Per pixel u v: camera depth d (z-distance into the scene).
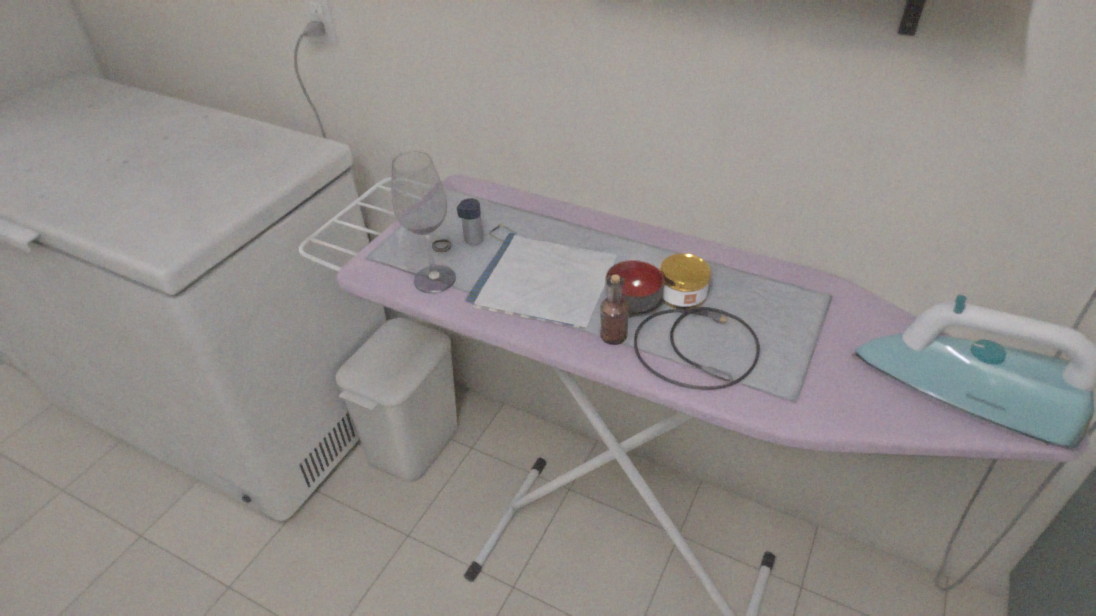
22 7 1.832
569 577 1.733
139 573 1.758
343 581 1.734
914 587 1.700
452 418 2.006
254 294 1.480
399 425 1.764
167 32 1.832
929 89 1.095
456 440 2.046
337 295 1.726
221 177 1.511
